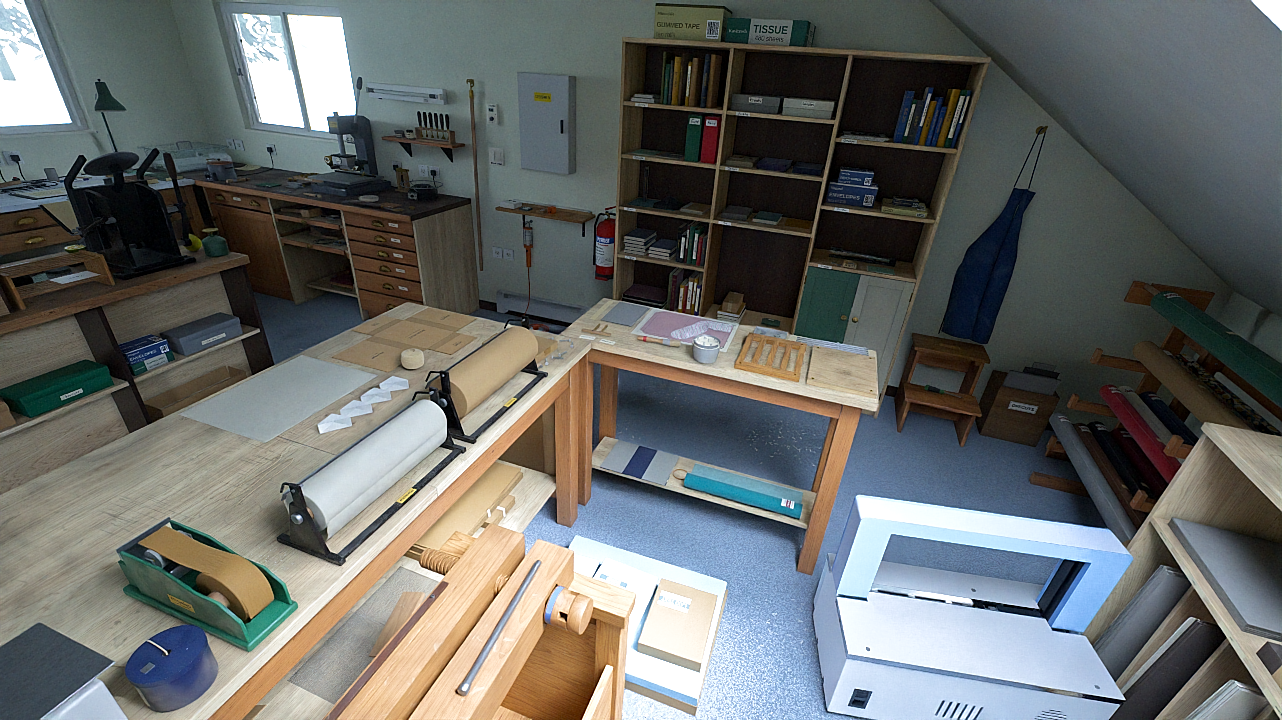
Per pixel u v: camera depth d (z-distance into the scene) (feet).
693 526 8.141
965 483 9.444
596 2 10.559
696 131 10.004
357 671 5.212
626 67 9.895
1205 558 4.820
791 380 6.286
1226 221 6.358
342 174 13.290
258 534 3.839
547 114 11.457
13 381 6.991
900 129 8.932
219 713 3.083
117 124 13.392
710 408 11.042
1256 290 7.949
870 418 11.093
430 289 12.683
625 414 10.656
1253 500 5.050
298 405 5.240
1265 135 3.971
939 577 6.245
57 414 7.044
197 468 4.387
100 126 13.098
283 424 4.964
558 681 4.628
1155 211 8.803
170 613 3.232
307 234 13.629
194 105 14.857
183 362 8.347
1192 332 7.156
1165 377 7.454
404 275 12.482
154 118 14.072
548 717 4.943
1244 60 3.396
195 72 14.555
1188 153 5.488
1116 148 7.466
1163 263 9.344
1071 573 5.619
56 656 2.425
